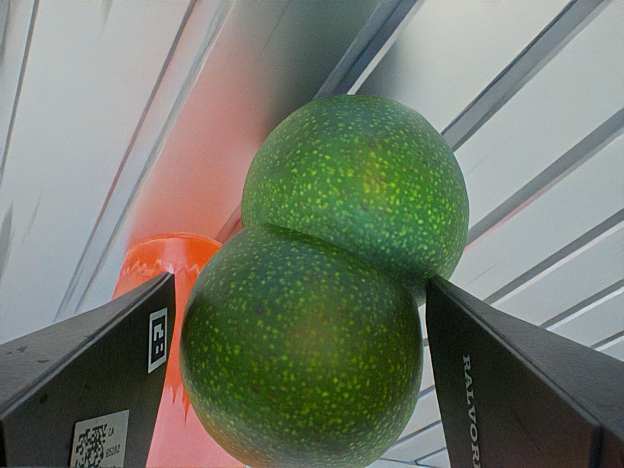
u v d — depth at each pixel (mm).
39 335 86
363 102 137
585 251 251
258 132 191
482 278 266
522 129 193
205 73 172
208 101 180
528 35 164
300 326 106
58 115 183
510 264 257
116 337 94
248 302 110
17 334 297
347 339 107
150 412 112
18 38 174
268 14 157
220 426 111
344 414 105
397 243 121
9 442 63
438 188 125
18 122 185
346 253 120
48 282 260
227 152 198
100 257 265
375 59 170
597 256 254
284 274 113
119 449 96
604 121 191
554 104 185
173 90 191
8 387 69
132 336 101
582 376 74
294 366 104
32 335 86
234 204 220
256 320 107
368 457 115
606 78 177
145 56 167
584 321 302
